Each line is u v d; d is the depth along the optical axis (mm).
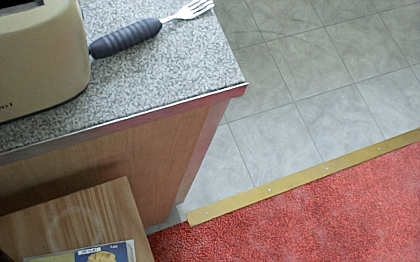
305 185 1645
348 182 1680
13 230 734
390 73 1918
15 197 819
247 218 1558
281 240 1548
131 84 724
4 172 712
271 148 1679
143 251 756
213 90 746
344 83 1856
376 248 1596
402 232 1638
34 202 879
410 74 1935
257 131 1697
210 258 1482
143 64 742
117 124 704
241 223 1547
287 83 1807
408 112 1854
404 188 1711
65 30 555
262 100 1755
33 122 670
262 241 1535
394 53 1966
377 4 2065
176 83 739
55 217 753
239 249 1510
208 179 1588
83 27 597
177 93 732
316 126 1751
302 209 1606
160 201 1250
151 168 973
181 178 1131
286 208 1597
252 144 1672
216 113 913
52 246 734
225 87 753
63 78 626
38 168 748
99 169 859
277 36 1892
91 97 702
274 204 1595
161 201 1254
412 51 1989
